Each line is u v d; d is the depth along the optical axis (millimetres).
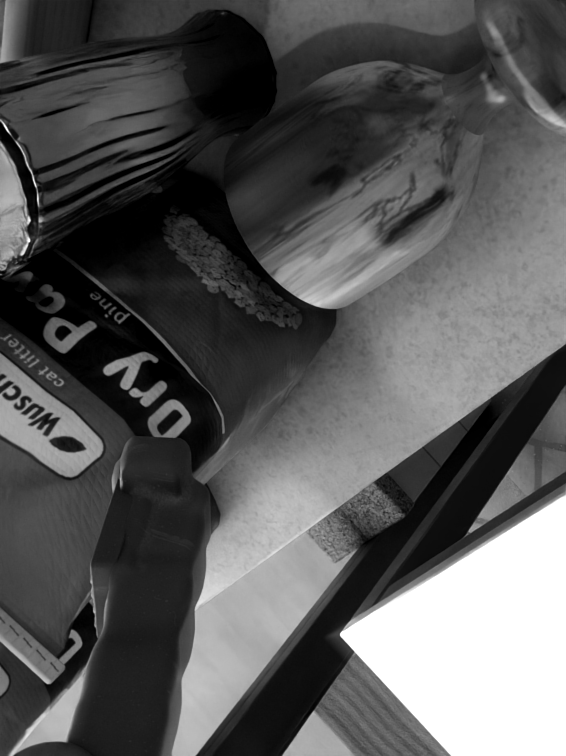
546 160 509
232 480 718
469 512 842
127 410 467
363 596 1154
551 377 1014
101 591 222
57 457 443
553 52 428
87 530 443
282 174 475
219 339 521
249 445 695
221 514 739
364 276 496
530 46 409
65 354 476
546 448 1414
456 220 490
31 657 430
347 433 648
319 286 498
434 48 512
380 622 711
